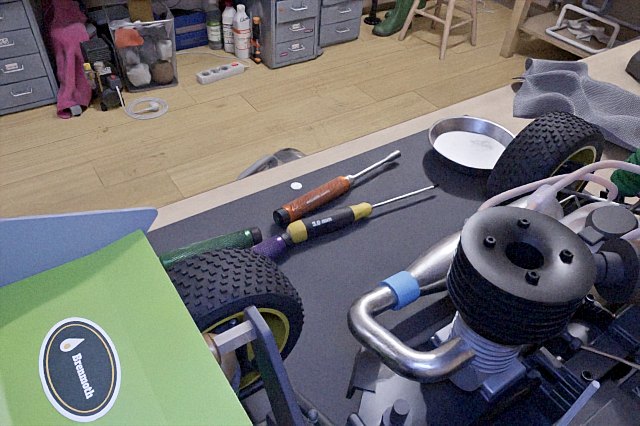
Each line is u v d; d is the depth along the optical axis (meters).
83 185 1.827
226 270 0.279
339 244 0.480
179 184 1.860
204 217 0.498
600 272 0.251
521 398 0.258
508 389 0.269
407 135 0.631
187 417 0.146
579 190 0.473
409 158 0.591
